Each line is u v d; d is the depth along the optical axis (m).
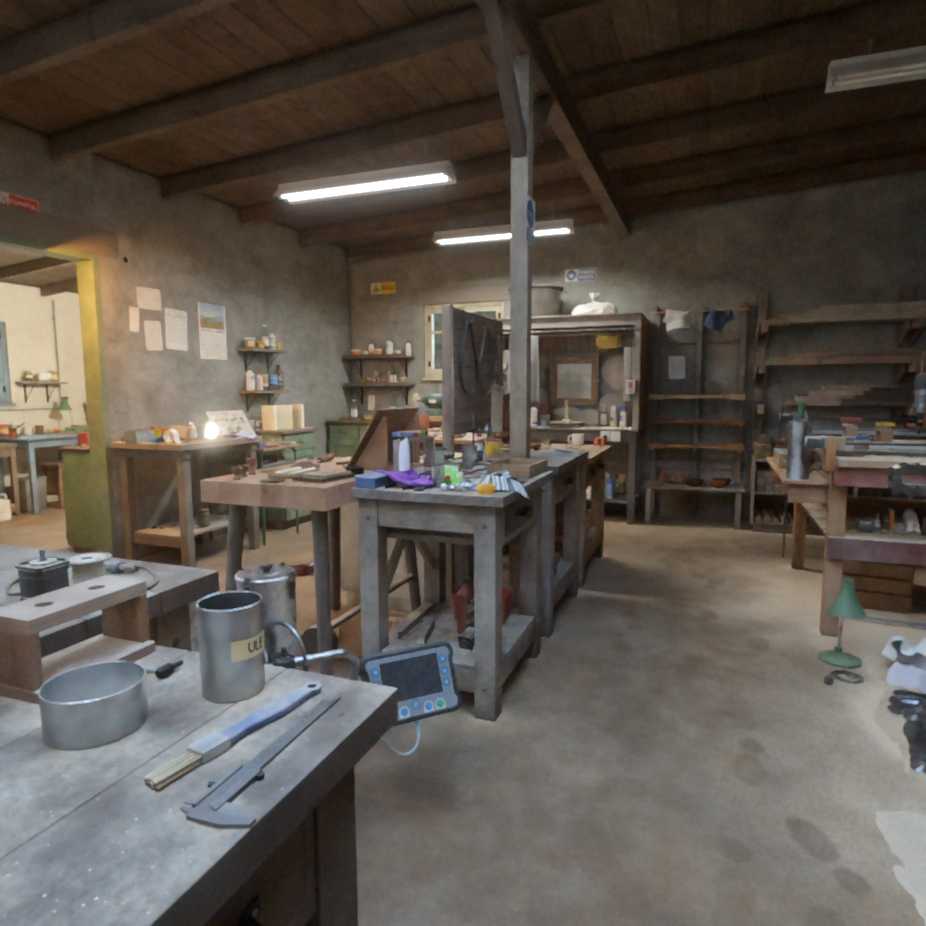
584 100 3.567
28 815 0.546
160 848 0.506
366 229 5.972
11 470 6.162
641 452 6.115
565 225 5.284
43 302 6.850
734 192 5.601
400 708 1.788
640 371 5.553
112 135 3.692
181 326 4.898
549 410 6.278
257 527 4.878
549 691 2.575
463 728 2.297
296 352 6.264
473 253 6.569
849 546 3.036
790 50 3.180
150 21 2.619
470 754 2.134
